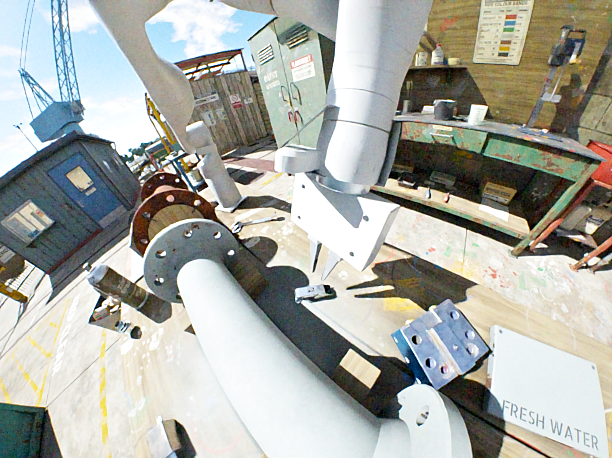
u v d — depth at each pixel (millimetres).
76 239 2742
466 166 1200
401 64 86
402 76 95
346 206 164
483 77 700
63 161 2087
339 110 117
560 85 386
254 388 102
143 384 204
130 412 164
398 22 66
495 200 1002
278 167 131
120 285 300
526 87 541
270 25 1035
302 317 278
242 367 115
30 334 991
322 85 1216
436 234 1187
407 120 921
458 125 722
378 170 142
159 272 224
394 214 146
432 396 82
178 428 155
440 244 1111
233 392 105
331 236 194
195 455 128
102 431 445
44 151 1629
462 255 987
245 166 3499
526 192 861
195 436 148
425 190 1293
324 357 222
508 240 941
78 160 2344
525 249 836
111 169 3530
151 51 135
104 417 511
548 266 678
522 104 615
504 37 461
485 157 1033
